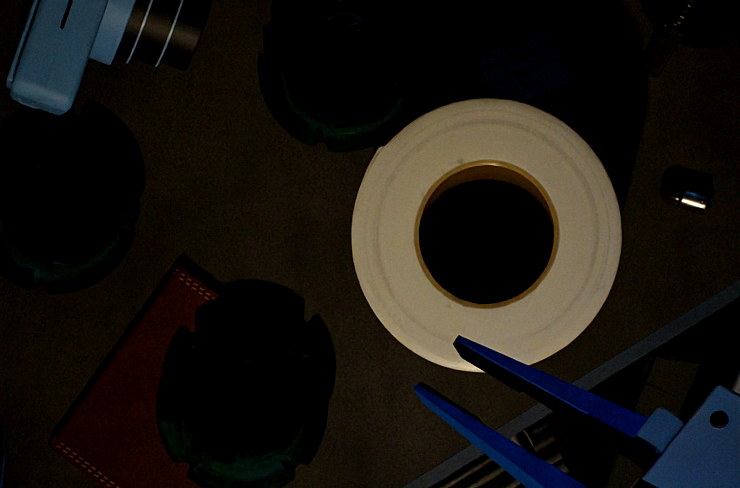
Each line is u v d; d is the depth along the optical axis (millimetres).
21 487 1087
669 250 1062
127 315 1087
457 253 1073
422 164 970
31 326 1092
